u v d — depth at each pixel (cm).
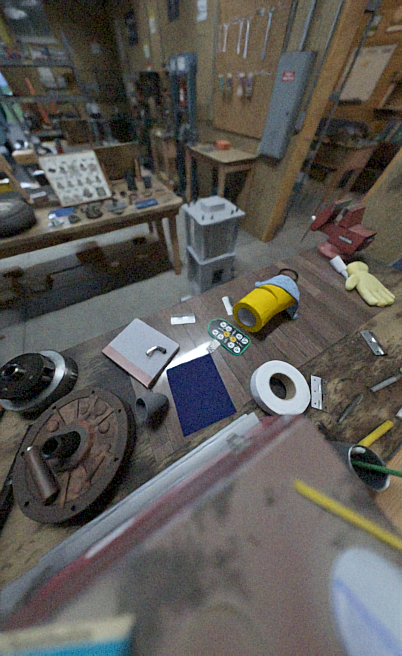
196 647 12.5
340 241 79.4
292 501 16.9
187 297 74.0
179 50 249.3
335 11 117.5
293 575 14.3
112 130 524.5
